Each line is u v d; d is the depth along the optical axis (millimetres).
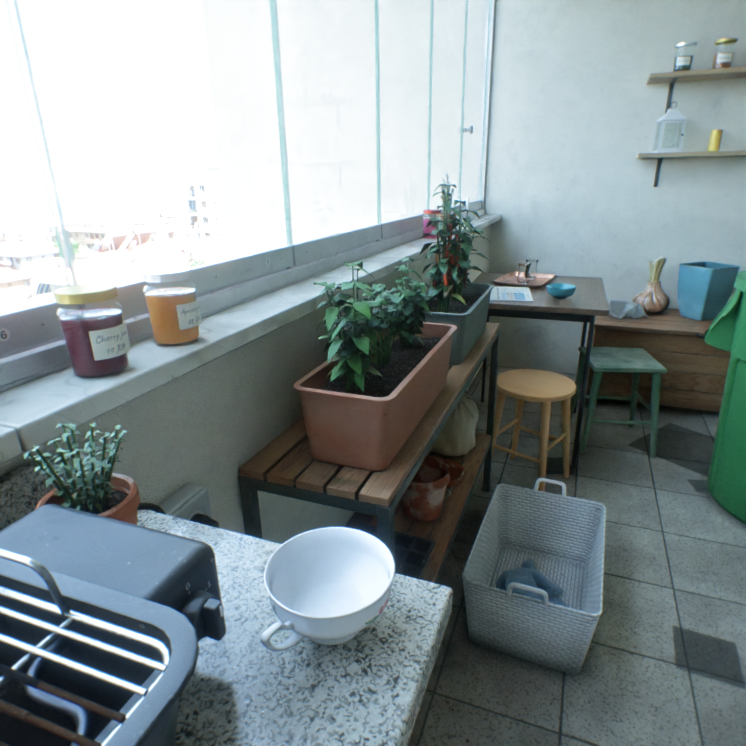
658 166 2881
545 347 3432
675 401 2781
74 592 329
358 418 936
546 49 2894
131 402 744
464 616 1553
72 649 335
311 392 941
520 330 3454
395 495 933
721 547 1821
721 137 2634
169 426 821
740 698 1299
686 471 2285
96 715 333
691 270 2757
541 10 2844
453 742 1208
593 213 3076
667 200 2923
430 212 1973
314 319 1233
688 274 2777
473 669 1386
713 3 2585
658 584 1662
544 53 2903
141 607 316
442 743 1207
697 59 2677
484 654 1429
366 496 908
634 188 2961
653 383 2316
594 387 2348
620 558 1776
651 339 2723
